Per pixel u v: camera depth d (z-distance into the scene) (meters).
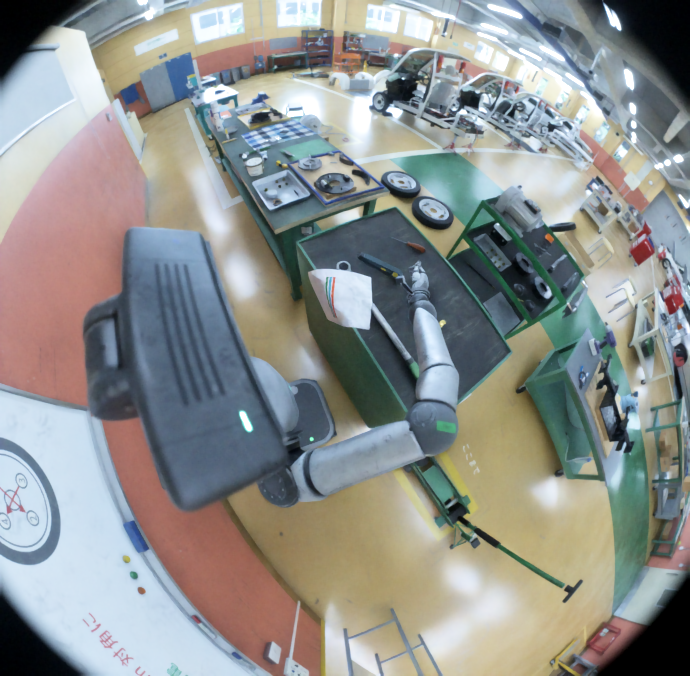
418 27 4.324
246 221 2.095
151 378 0.105
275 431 0.141
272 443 0.133
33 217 0.377
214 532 0.926
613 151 4.711
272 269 1.907
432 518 1.309
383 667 0.679
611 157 5.118
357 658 0.754
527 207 1.013
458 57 1.763
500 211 1.172
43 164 0.355
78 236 0.775
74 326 0.661
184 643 0.214
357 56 4.096
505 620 0.799
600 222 2.684
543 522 1.220
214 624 0.397
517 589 0.960
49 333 0.484
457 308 0.759
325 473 0.343
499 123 3.295
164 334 0.123
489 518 1.287
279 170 1.231
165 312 0.130
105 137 1.074
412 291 0.594
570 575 0.875
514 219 1.146
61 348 0.542
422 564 1.170
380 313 0.715
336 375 1.495
